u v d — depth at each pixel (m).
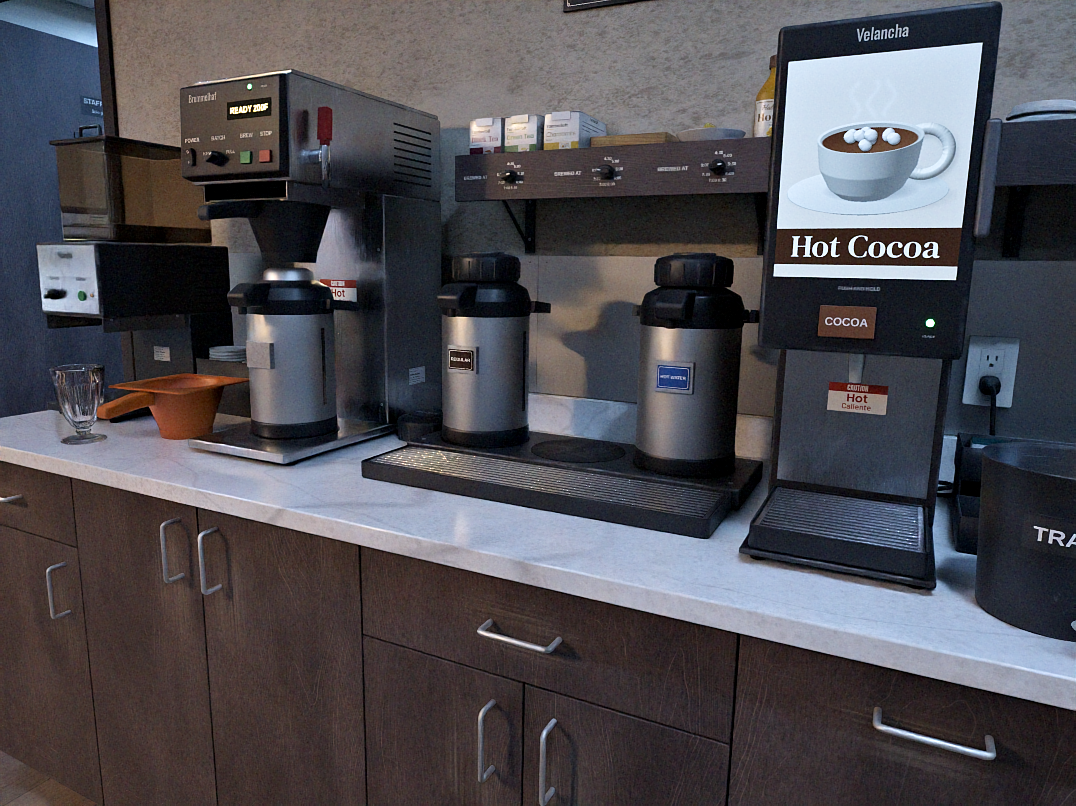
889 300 0.824
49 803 1.671
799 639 0.779
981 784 0.745
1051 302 1.208
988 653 0.712
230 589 1.232
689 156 1.232
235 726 1.282
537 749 0.992
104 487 1.351
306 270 1.421
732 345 1.154
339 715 1.158
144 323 1.698
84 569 1.422
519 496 1.123
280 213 1.345
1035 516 0.733
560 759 0.978
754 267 1.414
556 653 0.955
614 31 1.469
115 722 1.453
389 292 1.518
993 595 0.785
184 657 1.318
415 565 1.041
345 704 1.148
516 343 1.337
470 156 1.420
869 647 0.747
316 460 1.371
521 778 1.014
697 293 1.134
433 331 1.672
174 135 2.077
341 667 1.140
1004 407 1.260
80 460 1.344
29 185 2.872
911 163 0.794
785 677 0.822
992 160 0.757
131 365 2.298
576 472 1.220
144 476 1.252
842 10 1.282
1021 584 0.754
